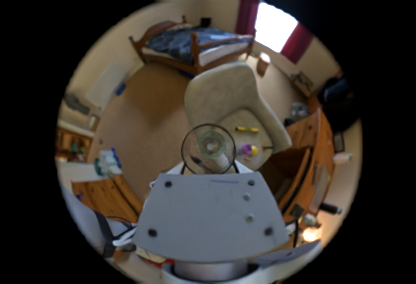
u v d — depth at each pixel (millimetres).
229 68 324
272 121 532
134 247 59
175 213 51
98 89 717
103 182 582
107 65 555
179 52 710
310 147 400
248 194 63
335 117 274
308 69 701
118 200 624
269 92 1214
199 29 878
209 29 825
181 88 1211
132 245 59
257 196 61
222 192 68
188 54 685
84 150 879
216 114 546
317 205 240
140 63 1273
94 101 780
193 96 341
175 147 1080
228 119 621
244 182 75
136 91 1240
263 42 980
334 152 305
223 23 897
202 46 547
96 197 353
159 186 71
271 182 1007
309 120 506
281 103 1186
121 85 1223
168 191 68
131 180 1010
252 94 510
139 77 1310
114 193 643
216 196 65
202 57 750
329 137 327
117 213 476
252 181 73
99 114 1149
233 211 53
